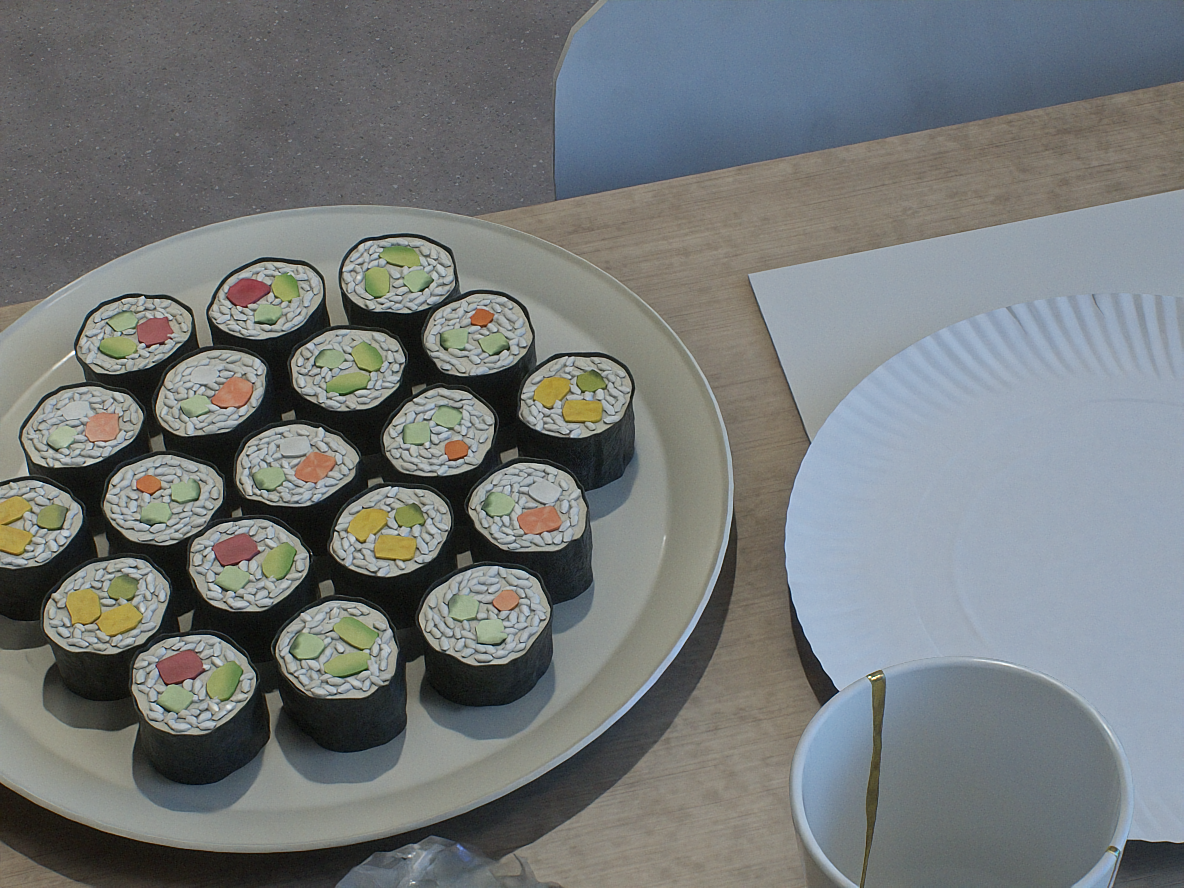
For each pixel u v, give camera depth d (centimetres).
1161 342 94.2
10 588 87.1
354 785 83.0
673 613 86.1
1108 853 68.9
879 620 86.9
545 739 83.2
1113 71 110.2
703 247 99.7
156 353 92.9
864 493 90.4
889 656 85.8
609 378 90.6
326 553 89.4
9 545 87.1
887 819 77.7
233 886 81.8
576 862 81.7
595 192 106.2
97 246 214.3
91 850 83.0
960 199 100.6
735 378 95.1
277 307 93.7
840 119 108.9
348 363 92.1
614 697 83.9
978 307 96.4
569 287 96.6
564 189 105.4
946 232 99.5
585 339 95.5
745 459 92.4
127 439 90.4
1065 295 96.5
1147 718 83.7
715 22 104.9
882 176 101.8
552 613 84.3
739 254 99.3
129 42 231.6
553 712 84.4
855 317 96.4
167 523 87.6
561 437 88.6
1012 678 73.5
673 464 91.0
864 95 108.6
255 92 226.1
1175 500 89.6
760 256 99.2
